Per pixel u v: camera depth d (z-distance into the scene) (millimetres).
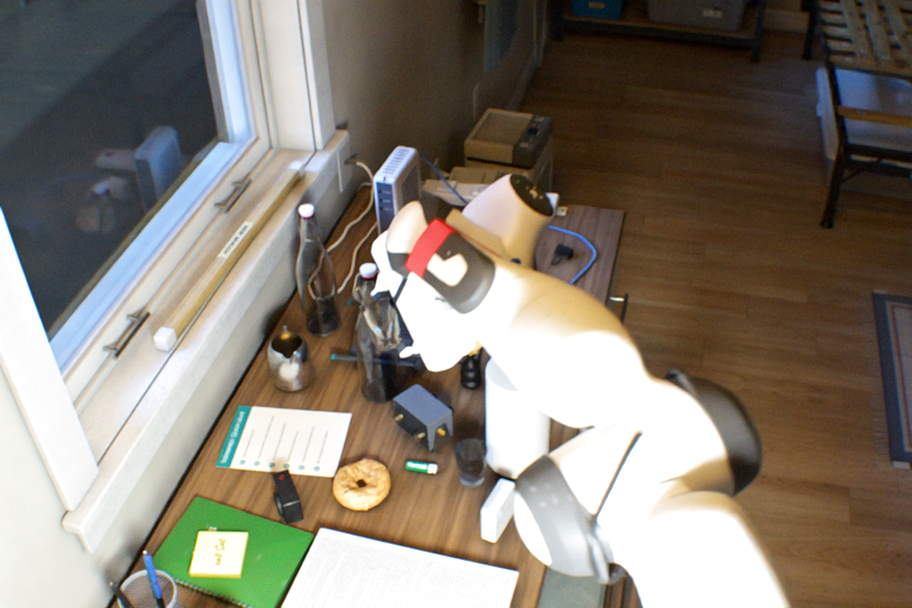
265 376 1693
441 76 2787
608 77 4248
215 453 1553
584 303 843
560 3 4439
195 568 1346
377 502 1448
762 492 2391
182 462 1542
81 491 1224
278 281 1838
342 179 2089
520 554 1380
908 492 2355
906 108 3681
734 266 3134
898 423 2543
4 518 1087
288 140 1917
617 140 3800
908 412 2573
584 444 782
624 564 750
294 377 1633
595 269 1901
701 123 3899
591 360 785
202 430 1601
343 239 2010
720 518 685
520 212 1115
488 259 931
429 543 1401
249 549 1385
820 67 4329
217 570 1343
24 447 1116
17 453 1102
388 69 2300
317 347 1749
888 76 4262
